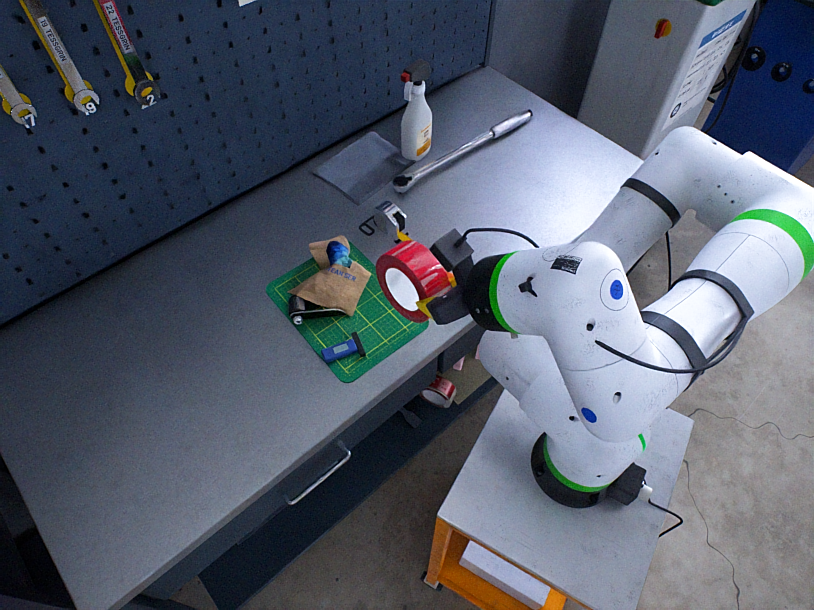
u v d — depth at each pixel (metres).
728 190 0.817
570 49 2.040
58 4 0.829
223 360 1.081
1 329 1.114
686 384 0.636
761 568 1.706
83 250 1.121
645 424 0.606
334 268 1.122
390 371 1.072
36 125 0.914
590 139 1.467
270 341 1.106
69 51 0.879
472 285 0.691
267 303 1.158
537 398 0.868
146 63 0.974
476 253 1.241
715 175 0.835
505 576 1.396
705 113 2.982
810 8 2.018
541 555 0.943
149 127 1.053
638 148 1.944
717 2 1.493
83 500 0.927
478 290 0.679
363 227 1.281
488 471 1.023
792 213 0.754
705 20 1.560
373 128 1.481
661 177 0.865
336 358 1.074
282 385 1.052
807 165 2.758
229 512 0.921
